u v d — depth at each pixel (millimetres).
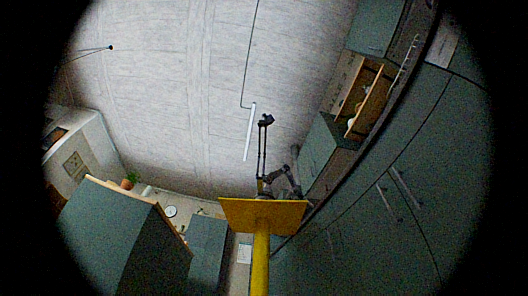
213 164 3837
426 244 275
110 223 784
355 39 1219
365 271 451
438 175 301
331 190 836
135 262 745
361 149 653
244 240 4189
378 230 469
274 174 1389
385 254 400
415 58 387
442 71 299
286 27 1993
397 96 476
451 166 266
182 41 2096
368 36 1021
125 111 2890
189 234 3422
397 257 351
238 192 4564
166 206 4334
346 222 664
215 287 2636
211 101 2780
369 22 999
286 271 1201
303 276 893
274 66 2373
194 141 3390
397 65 873
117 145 3576
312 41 2098
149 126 3150
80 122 2385
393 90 1118
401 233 371
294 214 962
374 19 931
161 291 1065
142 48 2093
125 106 2810
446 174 277
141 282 769
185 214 4334
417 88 402
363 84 1353
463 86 234
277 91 2639
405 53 810
